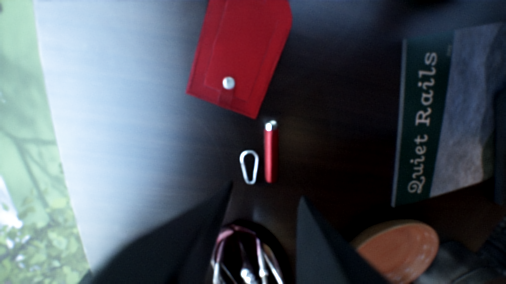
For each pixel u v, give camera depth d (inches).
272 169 7.22
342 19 6.00
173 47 5.80
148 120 6.57
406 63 6.58
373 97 7.15
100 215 7.84
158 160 7.18
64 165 6.83
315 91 6.82
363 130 7.65
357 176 8.52
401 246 10.36
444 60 6.69
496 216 11.15
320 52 6.33
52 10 5.01
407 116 7.41
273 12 5.57
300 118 7.16
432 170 8.66
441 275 10.31
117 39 5.52
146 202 7.83
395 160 8.42
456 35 6.38
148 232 2.25
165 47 5.77
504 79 7.27
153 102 6.36
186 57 5.95
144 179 7.42
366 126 7.59
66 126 6.30
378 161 8.33
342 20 6.01
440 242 11.35
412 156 8.20
